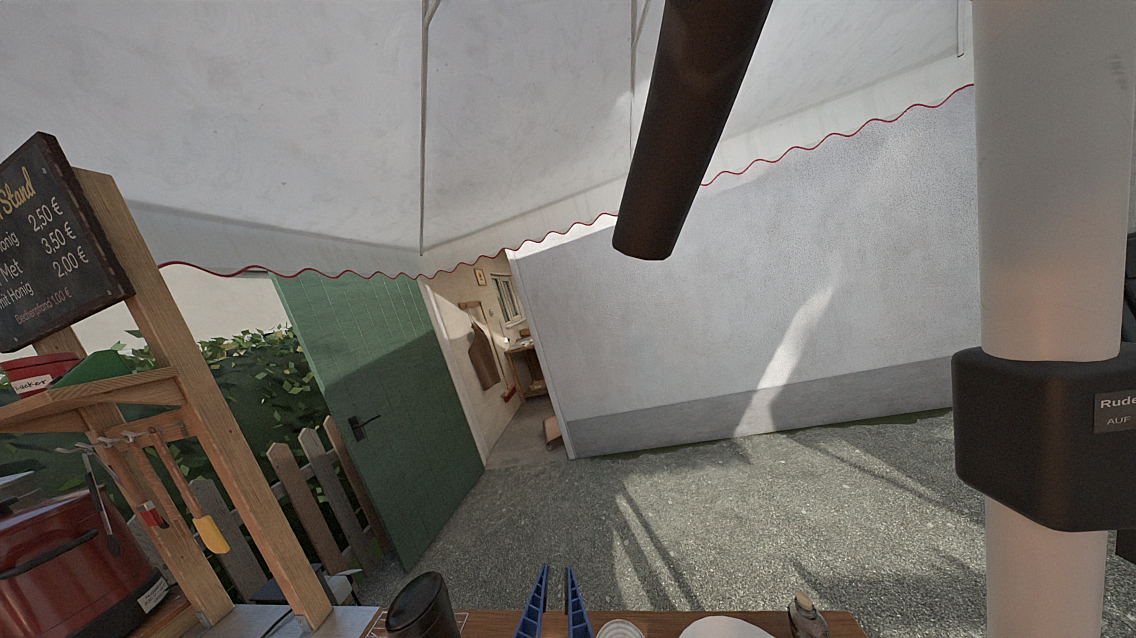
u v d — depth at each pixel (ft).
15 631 1.480
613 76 3.193
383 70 2.563
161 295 1.474
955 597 2.891
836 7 2.919
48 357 1.360
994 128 0.562
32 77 1.484
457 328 8.749
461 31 2.576
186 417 1.562
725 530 4.271
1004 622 0.759
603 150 4.128
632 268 5.952
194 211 2.513
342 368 4.800
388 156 3.356
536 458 7.697
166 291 1.495
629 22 2.747
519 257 6.356
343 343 4.912
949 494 3.876
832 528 3.876
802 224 5.226
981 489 0.722
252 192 2.668
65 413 1.668
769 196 5.228
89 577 1.693
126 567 1.845
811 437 5.637
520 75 2.965
